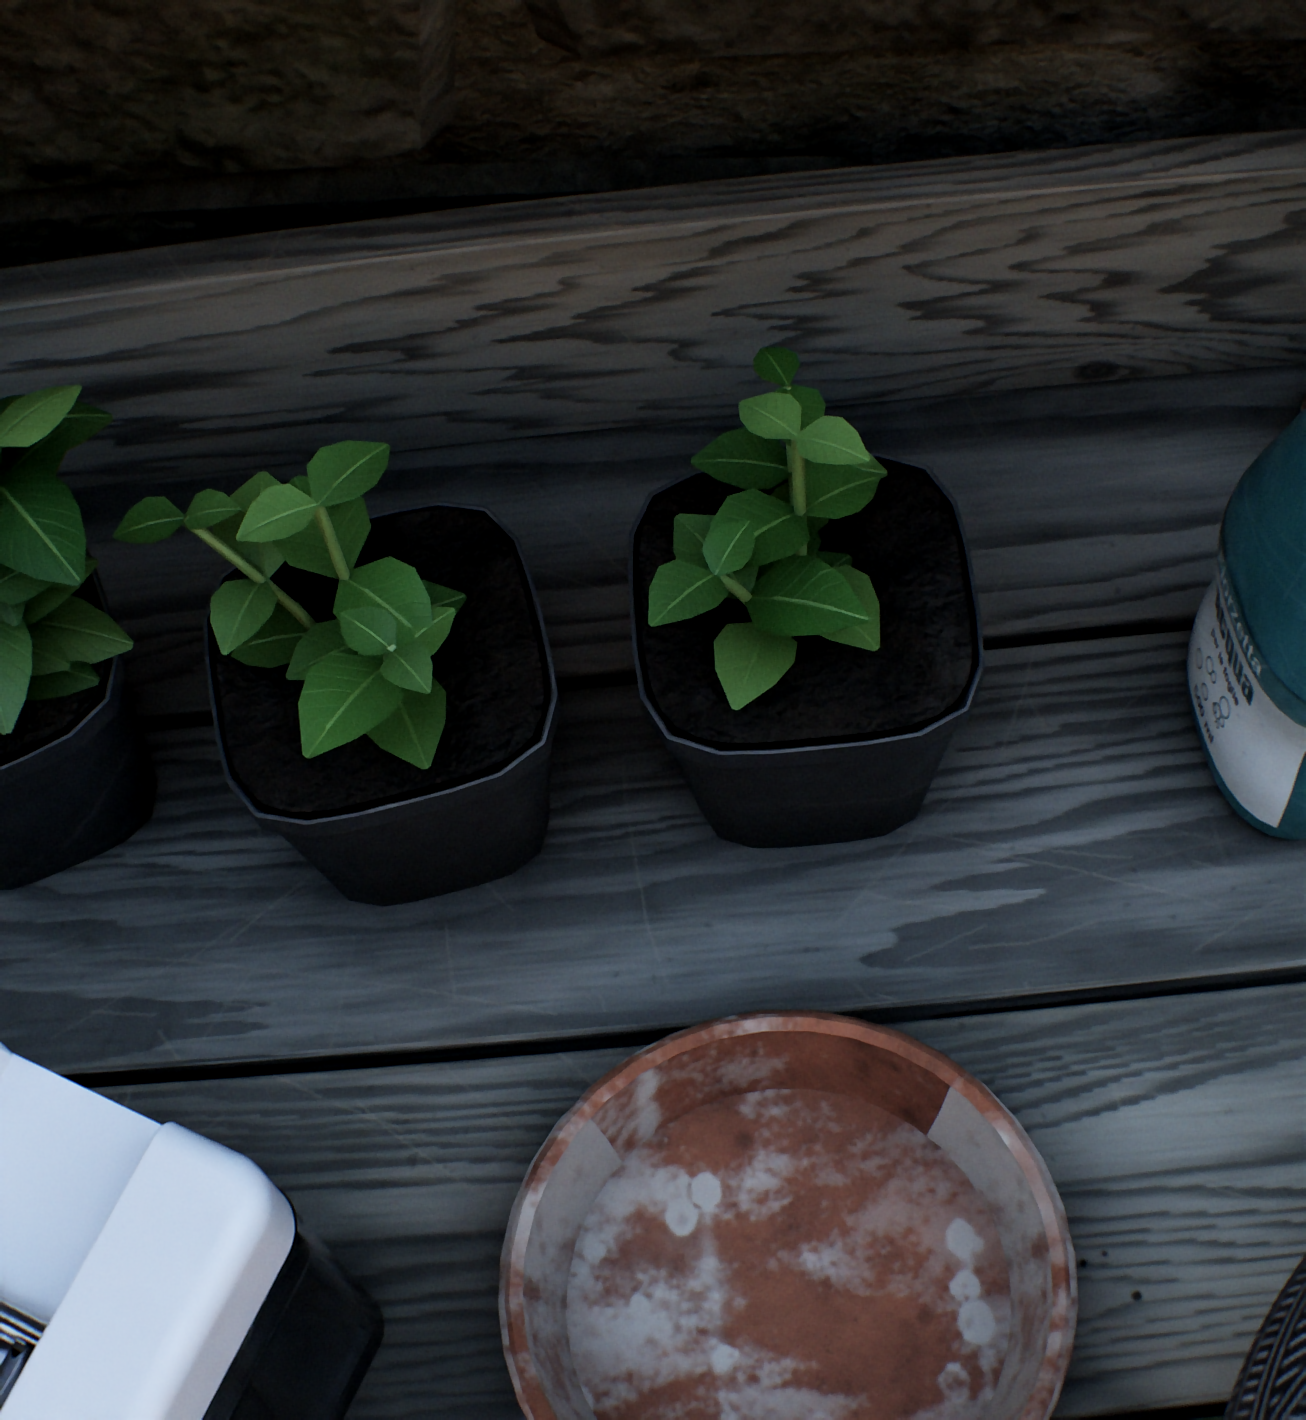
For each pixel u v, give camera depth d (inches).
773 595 18.70
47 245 23.74
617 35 21.42
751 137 23.37
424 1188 20.50
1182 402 24.37
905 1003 20.99
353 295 22.57
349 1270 20.15
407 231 22.22
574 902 21.92
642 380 24.17
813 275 22.68
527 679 19.82
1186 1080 20.23
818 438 17.63
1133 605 23.03
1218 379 24.50
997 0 21.19
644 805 22.41
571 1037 21.24
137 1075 21.65
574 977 21.49
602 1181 20.01
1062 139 23.58
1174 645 22.72
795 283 22.79
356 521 18.98
